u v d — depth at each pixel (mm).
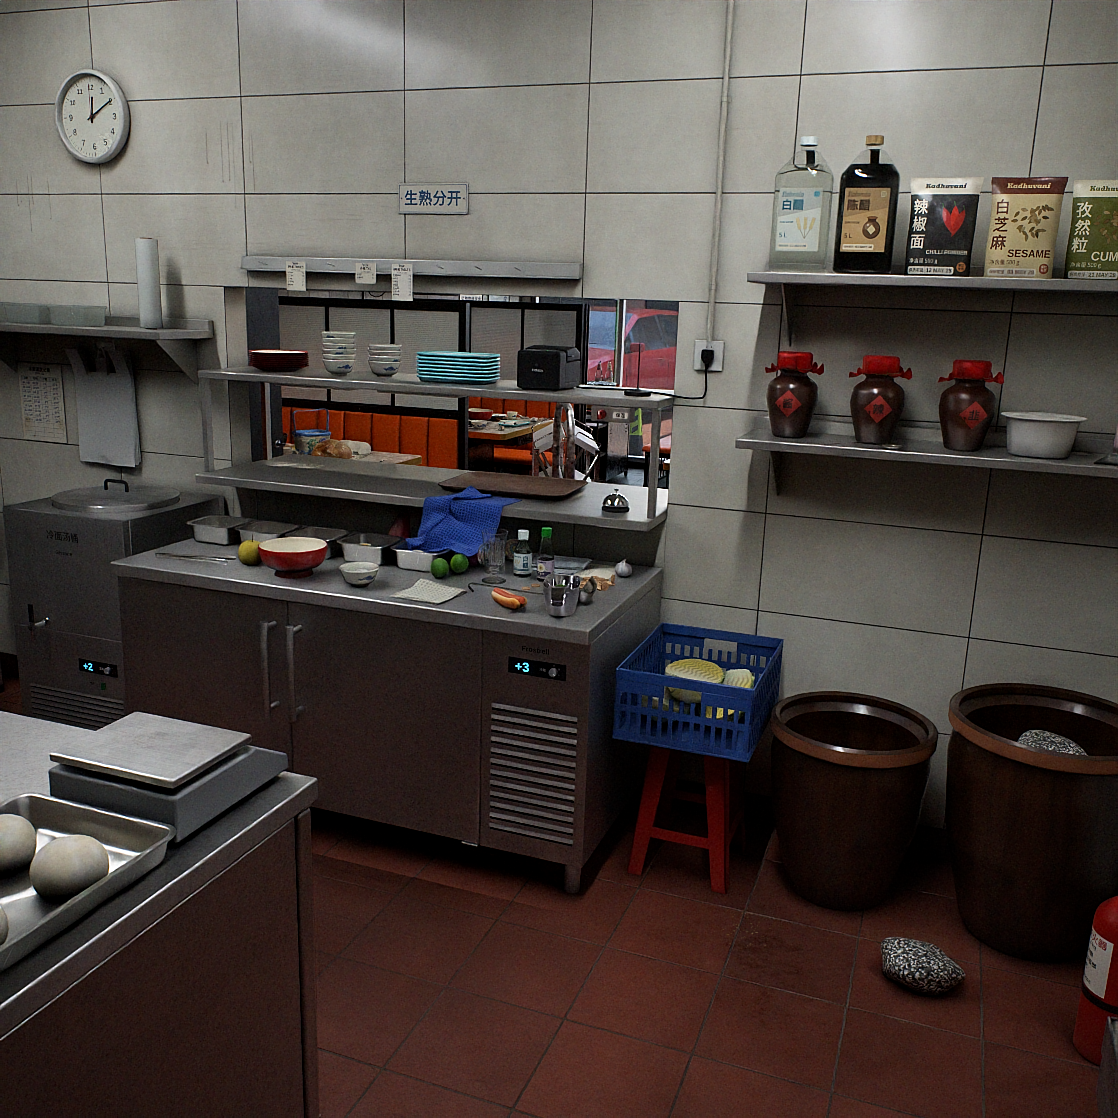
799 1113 2159
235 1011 1640
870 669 3117
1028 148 2686
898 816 2757
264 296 4003
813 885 2879
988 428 2707
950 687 3047
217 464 3782
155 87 3536
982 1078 2275
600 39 2997
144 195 3643
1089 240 2519
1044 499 2851
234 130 3467
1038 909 2604
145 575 3086
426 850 3127
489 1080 2222
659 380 13881
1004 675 2987
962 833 2698
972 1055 2343
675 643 3216
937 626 3022
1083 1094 2237
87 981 1328
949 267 2569
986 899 2684
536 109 3104
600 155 3067
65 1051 1306
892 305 2879
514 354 8039
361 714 2947
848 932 2787
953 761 2715
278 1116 1794
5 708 4059
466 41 3133
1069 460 2612
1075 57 2608
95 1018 1349
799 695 3058
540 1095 2185
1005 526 2900
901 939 2591
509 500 3284
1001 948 2714
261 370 3615
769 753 3285
